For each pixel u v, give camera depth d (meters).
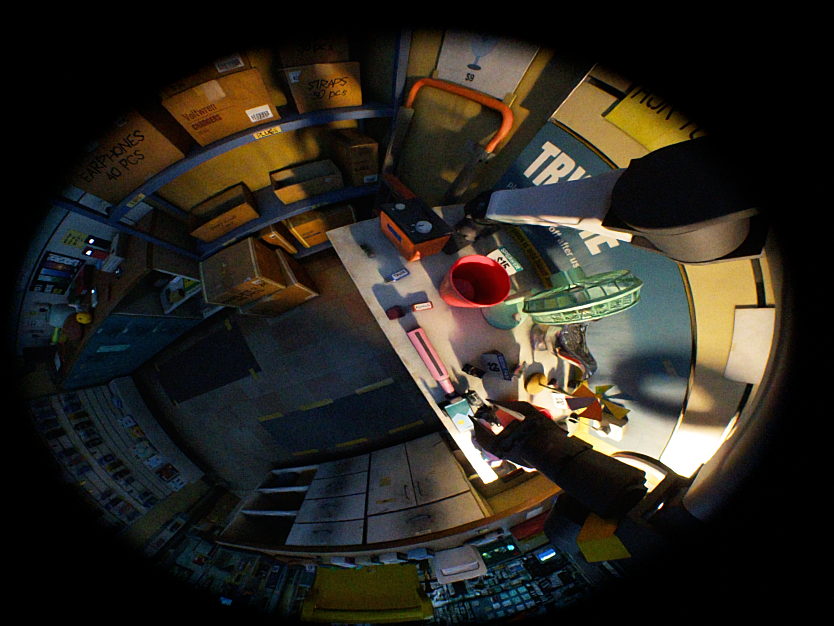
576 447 0.088
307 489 0.749
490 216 0.191
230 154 0.269
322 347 1.123
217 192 0.424
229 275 0.538
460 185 0.295
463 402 0.307
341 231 0.298
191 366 0.984
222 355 1.030
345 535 0.331
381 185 0.518
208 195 0.410
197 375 0.992
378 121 0.287
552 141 0.095
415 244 0.232
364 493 0.631
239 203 0.523
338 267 1.129
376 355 1.159
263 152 0.336
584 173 0.108
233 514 0.910
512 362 0.336
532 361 0.342
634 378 0.195
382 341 1.163
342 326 1.136
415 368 0.314
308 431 1.101
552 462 0.088
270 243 0.763
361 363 1.149
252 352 1.065
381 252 0.307
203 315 0.923
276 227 0.714
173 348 0.959
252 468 1.025
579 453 0.081
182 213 0.396
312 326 1.115
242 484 0.991
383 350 1.164
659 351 0.142
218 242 0.532
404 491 0.602
